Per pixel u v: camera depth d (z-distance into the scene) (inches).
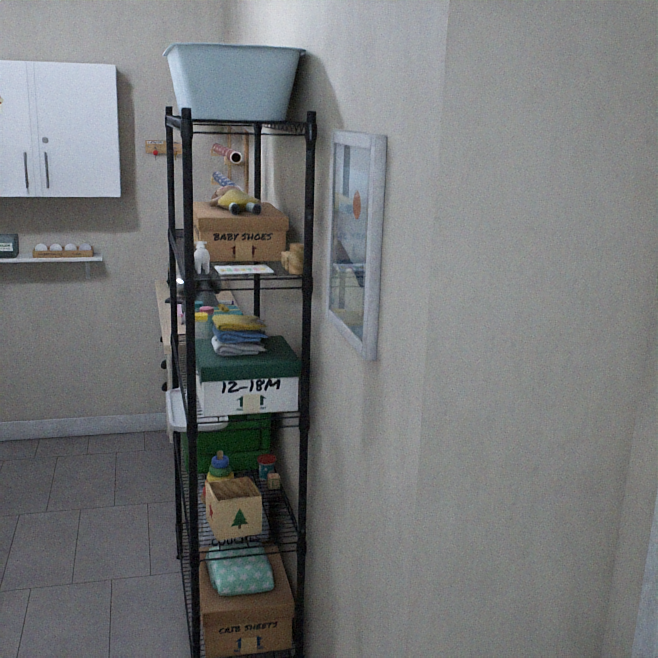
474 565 59.44
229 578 96.95
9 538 131.63
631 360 57.75
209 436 106.01
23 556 126.50
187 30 155.82
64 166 147.32
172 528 136.20
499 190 51.63
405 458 58.52
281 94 83.52
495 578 60.24
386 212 60.75
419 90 52.91
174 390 116.80
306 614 97.23
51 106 144.00
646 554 58.61
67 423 171.12
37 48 150.39
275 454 115.36
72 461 160.44
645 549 58.71
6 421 168.40
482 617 60.98
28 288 162.02
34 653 104.38
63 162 147.09
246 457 108.15
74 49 151.95
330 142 76.91
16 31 148.77
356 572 73.36
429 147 51.52
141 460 161.82
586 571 62.20
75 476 154.05
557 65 50.24
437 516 57.44
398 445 60.00
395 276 59.22
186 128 75.73
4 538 131.59
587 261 54.63
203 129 161.67
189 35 156.16
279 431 111.31
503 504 58.54
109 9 151.50
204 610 93.47
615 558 62.50
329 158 77.53
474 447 56.58
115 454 164.22
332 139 72.20
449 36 48.10
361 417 69.75
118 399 172.93
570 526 60.60
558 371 56.52
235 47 79.60
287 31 95.36
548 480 58.92
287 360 87.50
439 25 49.12
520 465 57.95
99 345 168.70
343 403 75.74
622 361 57.59
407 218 56.15
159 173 161.98
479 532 58.72
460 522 58.07
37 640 106.91
